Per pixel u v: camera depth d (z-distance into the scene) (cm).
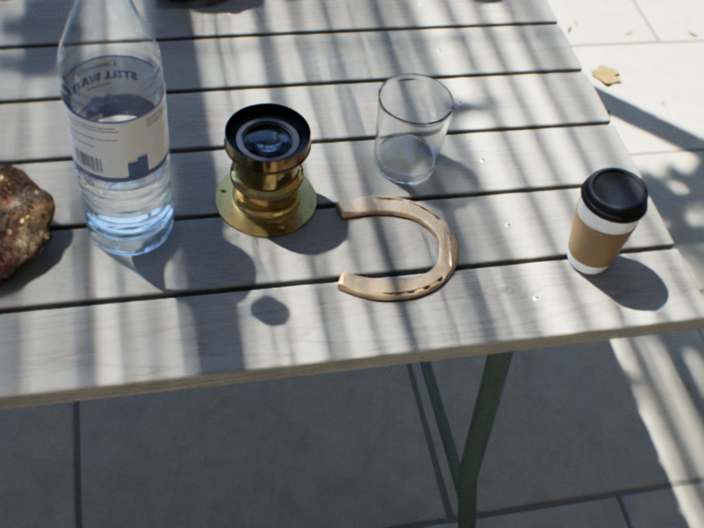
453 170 104.6
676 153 222.8
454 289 93.9
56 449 159.0
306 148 91.1
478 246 97.8
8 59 109.2
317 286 92.4
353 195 100.7
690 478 167.6
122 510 153.4
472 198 102.2
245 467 160.5
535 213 101.7
